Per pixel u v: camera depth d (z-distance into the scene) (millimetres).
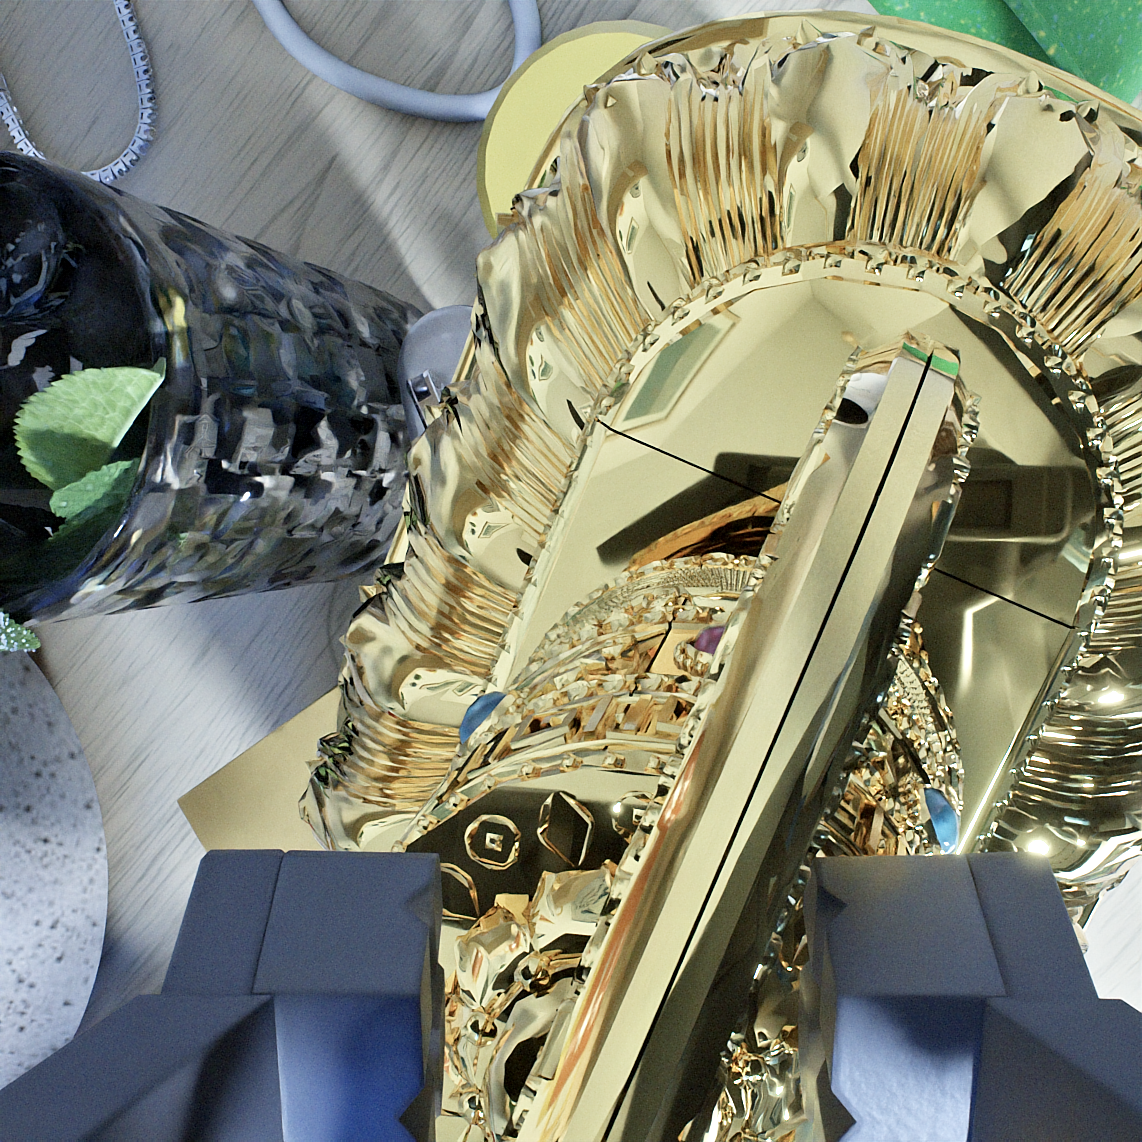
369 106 489
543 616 206
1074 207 201
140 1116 110
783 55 213
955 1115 122
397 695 226
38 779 484
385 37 488
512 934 146
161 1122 112
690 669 163
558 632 189
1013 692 198
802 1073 138
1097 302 199
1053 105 207
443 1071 139
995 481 193
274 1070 120
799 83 207
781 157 202
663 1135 115
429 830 148
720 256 204
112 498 345
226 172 501
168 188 506
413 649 226
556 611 205
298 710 494
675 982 117
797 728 122
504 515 217
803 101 204
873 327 191
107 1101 109
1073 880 218
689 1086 116
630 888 121
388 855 133
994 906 127
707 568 186
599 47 397
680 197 205
